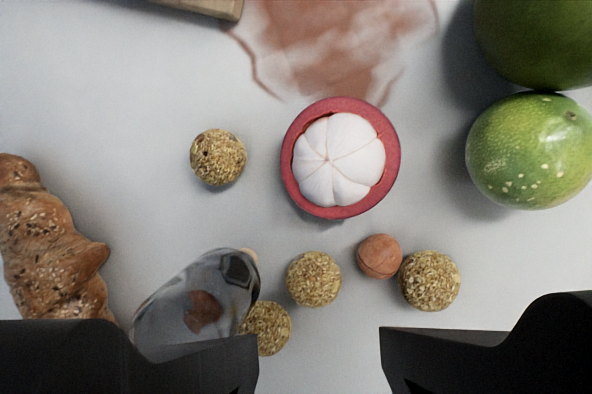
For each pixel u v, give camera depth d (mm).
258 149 240
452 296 204
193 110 245
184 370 59
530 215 214
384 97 219
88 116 261
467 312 230
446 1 205
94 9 247
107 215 271
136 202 264
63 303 248
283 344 234
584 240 210
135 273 274
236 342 85
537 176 162
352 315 246
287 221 244
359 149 187
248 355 93
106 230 273
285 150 208
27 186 255
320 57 222
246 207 248
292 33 224
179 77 243
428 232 227
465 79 209
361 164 187
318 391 260
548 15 139
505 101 176
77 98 261
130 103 253
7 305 305
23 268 236
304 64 226
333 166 187
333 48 220
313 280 214
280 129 235
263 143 239
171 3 220
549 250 215
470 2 203
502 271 222
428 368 69
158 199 261
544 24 141
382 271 213
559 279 216
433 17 208
